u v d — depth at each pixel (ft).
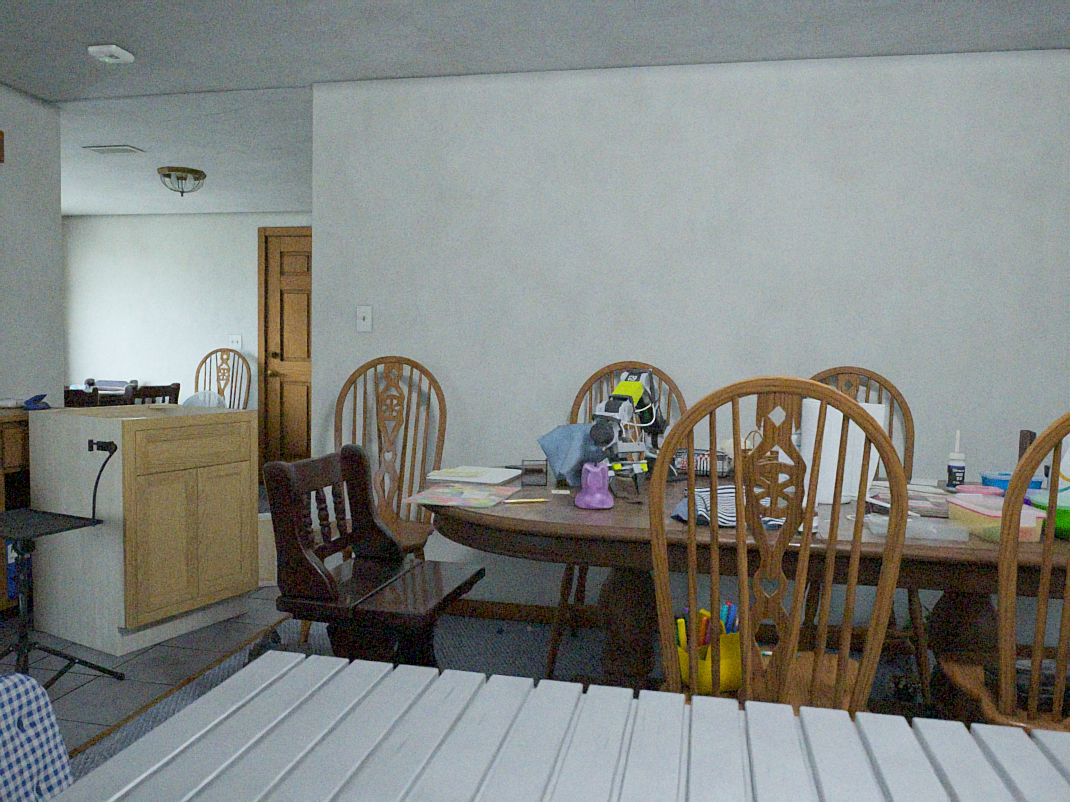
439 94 11.061
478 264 11.094
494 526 6.344
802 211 10.209
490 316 11.104
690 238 10.506
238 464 10.864
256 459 11.134
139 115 12.983
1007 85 9.650
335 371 11.612
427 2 8.655
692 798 2.315
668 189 10.525
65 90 11.896
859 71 9.974
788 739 2.682
